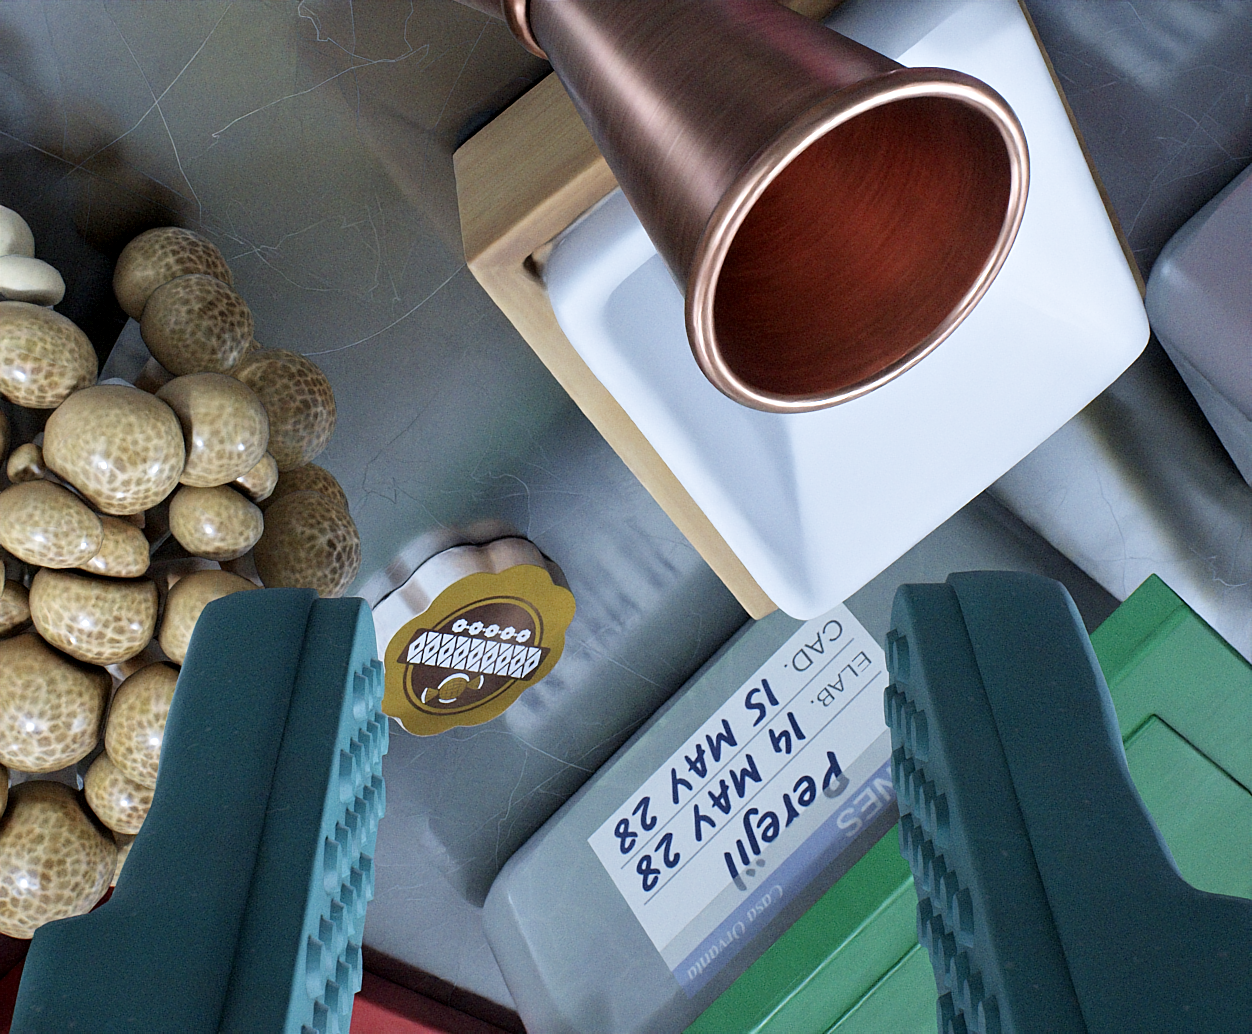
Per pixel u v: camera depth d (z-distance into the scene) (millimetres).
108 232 349
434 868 485
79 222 345
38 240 343
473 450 416
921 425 416
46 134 333
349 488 406
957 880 123
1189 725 440
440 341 396
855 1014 438
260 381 337
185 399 302
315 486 356
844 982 431
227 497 311
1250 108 472
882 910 423
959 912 118
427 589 425
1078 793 122
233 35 339
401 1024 492
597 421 371
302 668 138
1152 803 448
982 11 342
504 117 367
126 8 328
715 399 391
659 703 490
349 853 129
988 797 123
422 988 509
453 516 424
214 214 356
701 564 469
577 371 362
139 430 292
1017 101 359
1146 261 485
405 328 390
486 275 340
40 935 115
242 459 304
